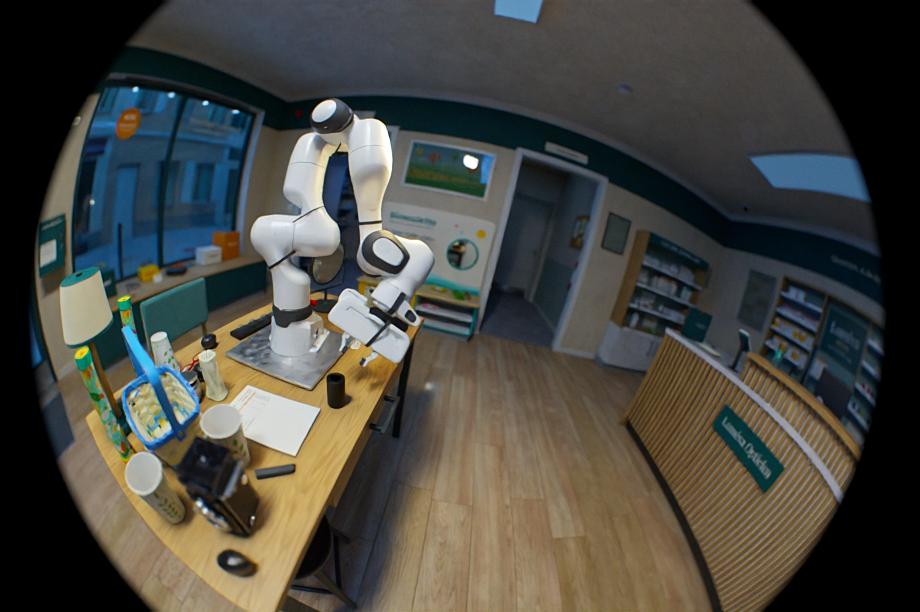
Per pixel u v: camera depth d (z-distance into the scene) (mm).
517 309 4615
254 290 2513
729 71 414
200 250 1834
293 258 3018
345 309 564
